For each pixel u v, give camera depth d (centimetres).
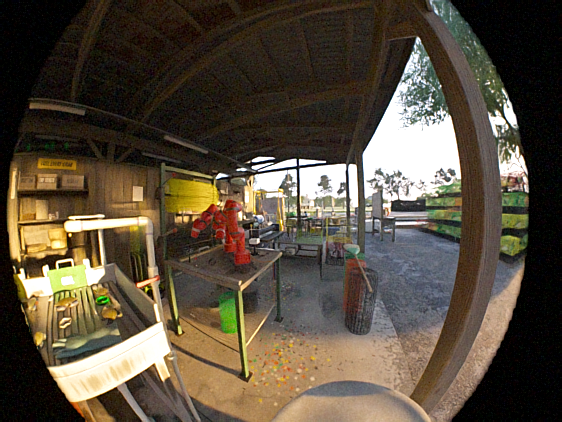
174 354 52.1
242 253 125.2
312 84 202.1
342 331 135.4
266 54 165.7
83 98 162.7
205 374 91.9
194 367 96.6
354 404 27.5
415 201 2144.8
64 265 116.3
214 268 119.5
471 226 27.6
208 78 230.3
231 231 115.9
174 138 273.9
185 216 369.4
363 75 164.3
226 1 90.8
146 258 234.7
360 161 266.9
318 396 33.4
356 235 632.4
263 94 239.9
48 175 82.0
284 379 91.3
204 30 126.6
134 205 250.6
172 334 129.7
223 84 244.3
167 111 336.2
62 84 89.9
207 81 237.4
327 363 101.2
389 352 93.7
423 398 24.3
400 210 2281.3
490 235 19.3
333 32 117.0
